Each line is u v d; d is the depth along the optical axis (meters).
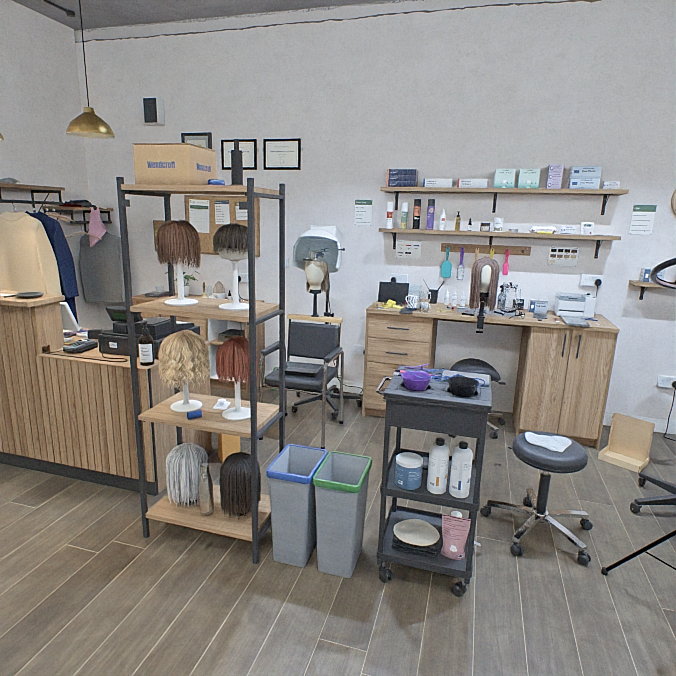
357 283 4.293
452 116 3.784
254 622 1.950
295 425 3.785
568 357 3.441
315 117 4.081
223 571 2.223
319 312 4.455
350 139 4.039
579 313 3.593
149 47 4.357
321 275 3.579
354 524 2.123
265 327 4.644
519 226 3.821
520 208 3.791
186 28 4.253
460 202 3.905
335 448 3.429
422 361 3.737
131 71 4.456
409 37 3.747
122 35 4.434
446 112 3.790
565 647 1.875
